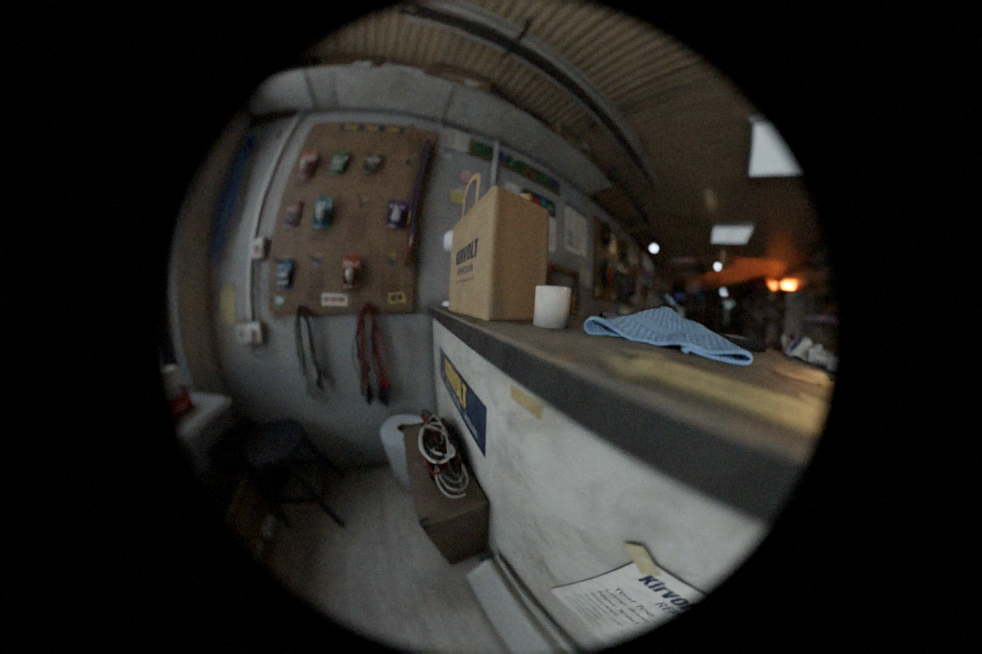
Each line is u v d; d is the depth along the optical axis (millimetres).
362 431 649
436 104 422
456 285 393
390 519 413
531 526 153
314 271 454
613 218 1474
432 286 746
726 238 1011
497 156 741
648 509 51
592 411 74
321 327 518
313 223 405
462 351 365
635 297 1916
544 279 323
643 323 193
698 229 1270
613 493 77
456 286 393
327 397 551
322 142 285
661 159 654
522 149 793
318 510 280
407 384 753
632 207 1190
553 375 99
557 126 655
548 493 135
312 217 394
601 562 56
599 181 968
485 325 219
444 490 292
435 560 282
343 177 414
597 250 1333
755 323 1385
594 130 659
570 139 694
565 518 109
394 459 547
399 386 734
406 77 222
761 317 1277
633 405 56
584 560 71
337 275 512
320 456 437
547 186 962
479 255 285
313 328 498
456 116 522
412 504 527
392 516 432
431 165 610
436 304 770
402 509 484
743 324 2382
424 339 767
